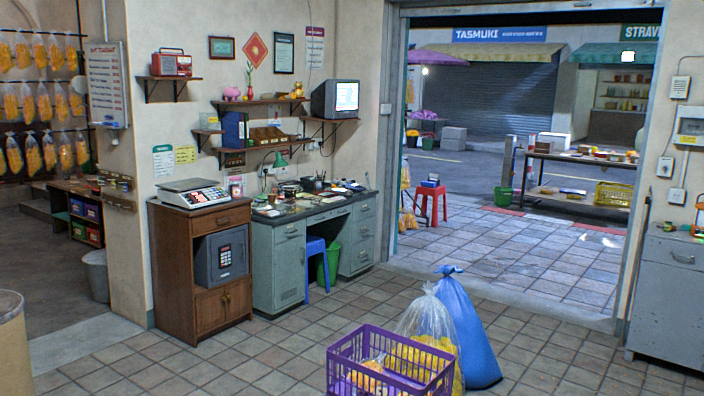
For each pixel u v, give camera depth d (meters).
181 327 3.347
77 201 5.012
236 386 2.918
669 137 3.239
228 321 3.497
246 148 3.694
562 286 4.483
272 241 3.515
